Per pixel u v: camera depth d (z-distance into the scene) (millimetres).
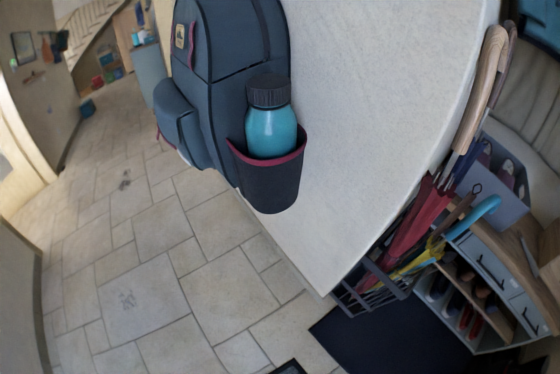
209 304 714
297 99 304
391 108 181
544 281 180
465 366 381
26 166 892
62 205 1030
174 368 502
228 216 1022
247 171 257
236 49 193
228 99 220
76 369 324
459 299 578
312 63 239
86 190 1147
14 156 731
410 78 146
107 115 2141
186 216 1020
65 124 1616
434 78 126
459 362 409
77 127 1975
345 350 574
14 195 833
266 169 240
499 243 314
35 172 1006
